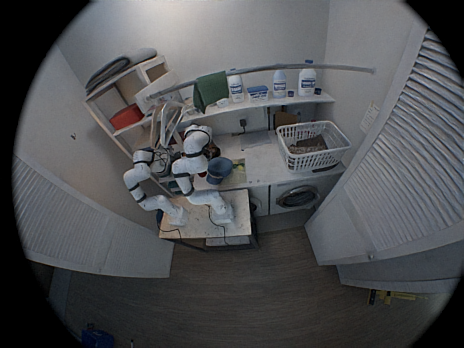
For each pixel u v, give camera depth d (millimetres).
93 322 886
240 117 1302
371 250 537
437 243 210
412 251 304
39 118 373
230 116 1285
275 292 1217
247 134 1379
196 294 1271
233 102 1045
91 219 670
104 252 711
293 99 963
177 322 1064
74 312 894
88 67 598
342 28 542
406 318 650
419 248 275
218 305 1187
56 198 443
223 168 990
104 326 892
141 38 601
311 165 949
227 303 1195
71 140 656
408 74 221
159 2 446
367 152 508
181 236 825
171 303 1202
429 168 245
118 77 526
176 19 567
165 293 1276
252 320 1063
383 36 335
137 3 403
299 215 1706
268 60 889
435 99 174
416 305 682
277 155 1152
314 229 1313
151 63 623
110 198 1028
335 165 971
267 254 1481
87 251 581
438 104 170
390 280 540
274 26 680
